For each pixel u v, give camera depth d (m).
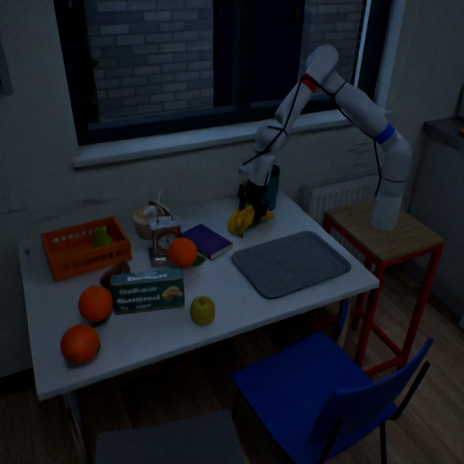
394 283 2.741
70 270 1.504
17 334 1.904
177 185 1.887
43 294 1.456
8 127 1.500
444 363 2.250
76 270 1.515
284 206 1.957
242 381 1.536
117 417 1.947
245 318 1.398
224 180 1.976
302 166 2.129
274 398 1.494
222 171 1.949
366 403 1.160
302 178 2.165
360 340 1.867
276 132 1.510
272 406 1.468
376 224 1.793
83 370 1.219
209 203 1.956
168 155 1.802
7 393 2.026
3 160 1.544
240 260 1.631
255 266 1.606
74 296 1.453
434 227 2.469
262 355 2.253
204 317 1.336
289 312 1.431
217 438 1.368
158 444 1.354
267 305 1.449
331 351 1.658
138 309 1.396
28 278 1.517
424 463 1.826
